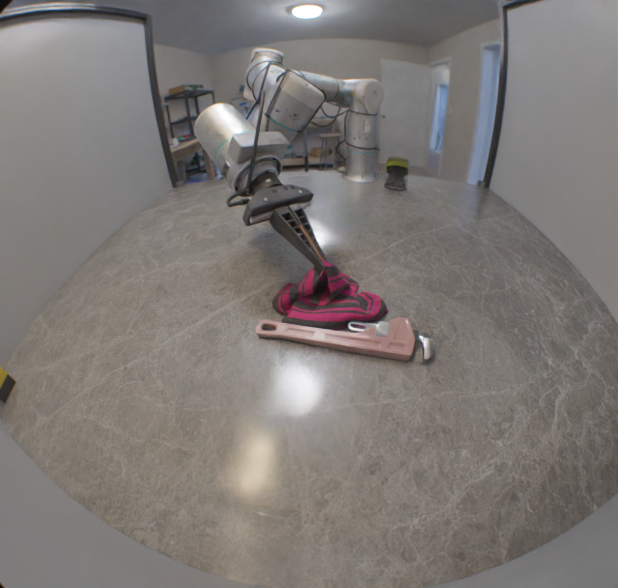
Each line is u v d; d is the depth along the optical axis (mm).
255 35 2304
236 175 348
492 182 947
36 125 286
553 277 466
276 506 206
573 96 307
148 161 891
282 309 408
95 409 272
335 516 197
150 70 673
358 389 312
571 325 349
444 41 2073
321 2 1391
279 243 590
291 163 3866
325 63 3089
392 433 264
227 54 2918
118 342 375
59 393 280
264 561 157
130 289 492
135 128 745
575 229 483
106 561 70
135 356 354
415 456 239
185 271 527
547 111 457
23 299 381
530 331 353
